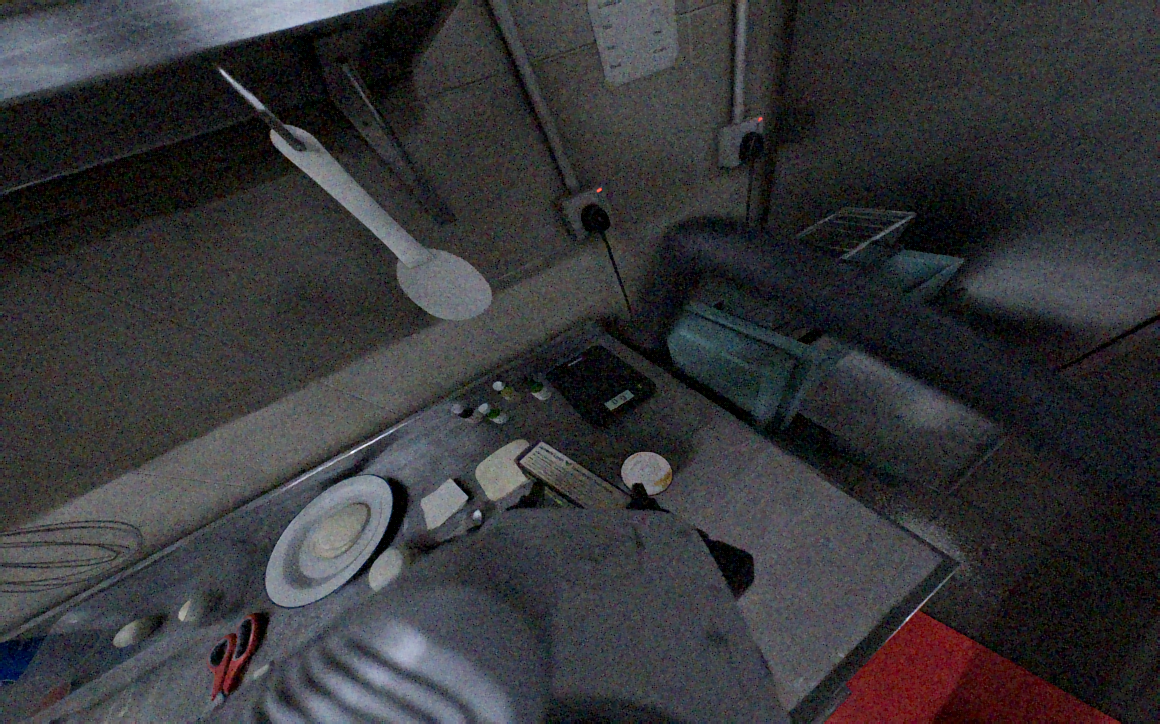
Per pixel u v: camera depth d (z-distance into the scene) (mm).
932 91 466
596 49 430
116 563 552
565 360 767
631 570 107
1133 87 356
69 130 262
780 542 391
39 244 304
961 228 555
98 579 555
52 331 343
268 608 503
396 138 298
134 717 438
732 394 574
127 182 307
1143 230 419
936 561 343
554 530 133
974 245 559
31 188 283
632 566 109
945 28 419
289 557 550
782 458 464
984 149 470
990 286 585
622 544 124
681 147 596
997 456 998
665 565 111
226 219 356
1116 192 413
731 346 486
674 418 566
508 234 533
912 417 566
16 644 475
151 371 408
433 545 149
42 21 133
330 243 418
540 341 735
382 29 282
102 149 282
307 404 544
